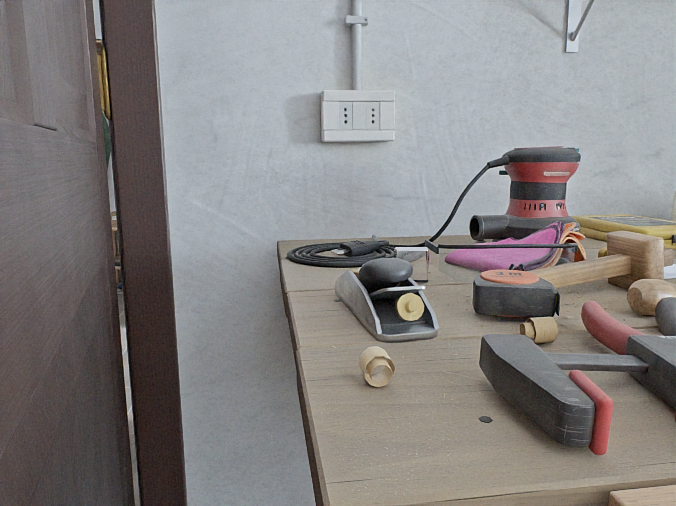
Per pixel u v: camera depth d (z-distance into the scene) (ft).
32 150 1.179
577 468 0.793
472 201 3.184
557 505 0.761
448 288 1.863
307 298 1.749
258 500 3.331
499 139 3.144
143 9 2.711
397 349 1.284
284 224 3.054
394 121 2.922
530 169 2.478
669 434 0.886
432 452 0.839
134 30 2.722
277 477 3.321
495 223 2.547
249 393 3.199
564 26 3.082
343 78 2.960
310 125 2.977
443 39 2.995
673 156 3.315
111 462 2.242
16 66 1.165
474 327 1.431
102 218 2.468
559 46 3.098
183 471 3.171
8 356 0.906
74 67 1.940
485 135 3.128
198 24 2.806
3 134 0.964
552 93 3.145
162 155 2.847
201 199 2.967
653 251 1.705
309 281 1.984
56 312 1.317
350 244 2.460
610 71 3.167
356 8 2.846
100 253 2.301
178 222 2.971
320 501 0.775
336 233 3.105
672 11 3.156
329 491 0.744
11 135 1.017
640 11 3.129
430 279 1.999
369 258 2.322
